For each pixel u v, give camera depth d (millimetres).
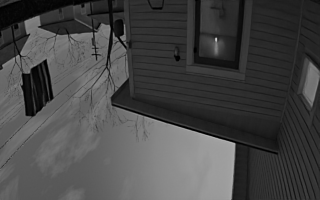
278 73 2803
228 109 3390
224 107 3403
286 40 2535
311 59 1946
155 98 3802
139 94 3880
